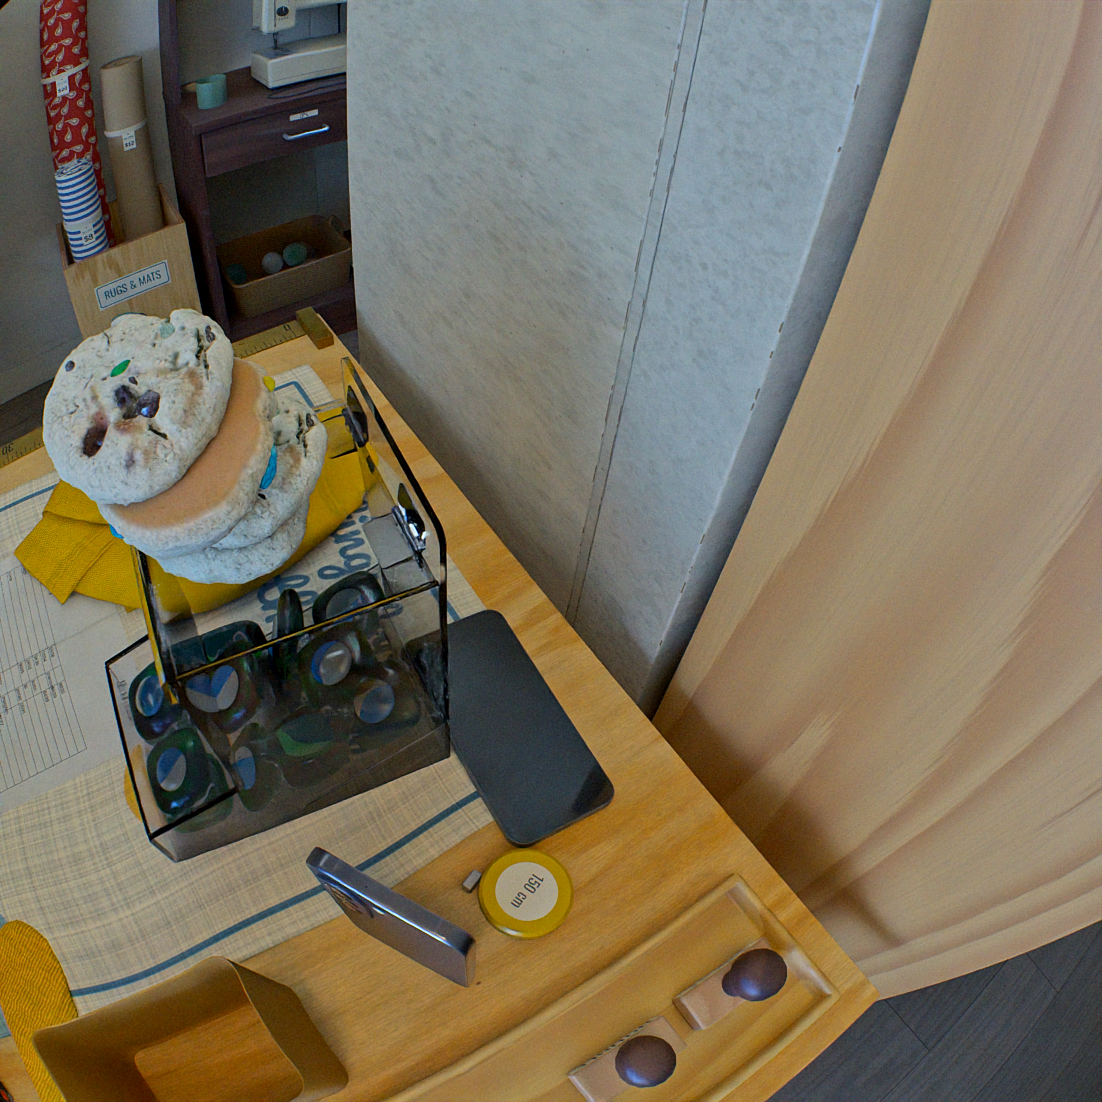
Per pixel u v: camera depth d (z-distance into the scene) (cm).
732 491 39.2
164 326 22.9
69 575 47.3
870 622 33.2
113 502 21.8
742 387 33.8
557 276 42.0
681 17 25.8
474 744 44.2
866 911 42.1
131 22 130.0
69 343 187.8
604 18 29.1
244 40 156.3
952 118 19.3
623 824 43.3
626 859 41.9
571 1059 33.8
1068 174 16.9
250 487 23.2
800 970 36.9
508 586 53.0
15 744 40.3
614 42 29.5
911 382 26.1
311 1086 23.8
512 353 50.2
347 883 25.4
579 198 37.2
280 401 29.6
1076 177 16.7
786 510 35.1
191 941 35.3
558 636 50.9
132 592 46.9
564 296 42.4
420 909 25.2
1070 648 24.1
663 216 33.3
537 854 40.3
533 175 39.4
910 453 27.6
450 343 57.4
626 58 29.5
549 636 50.8
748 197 28.3
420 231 53.6
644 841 42.7
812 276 28.7
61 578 47.2
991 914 32.2
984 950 33.4
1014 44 15.7
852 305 26.9
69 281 146.4
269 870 38.9
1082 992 110.5
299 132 151.7
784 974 31.4
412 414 70.6
